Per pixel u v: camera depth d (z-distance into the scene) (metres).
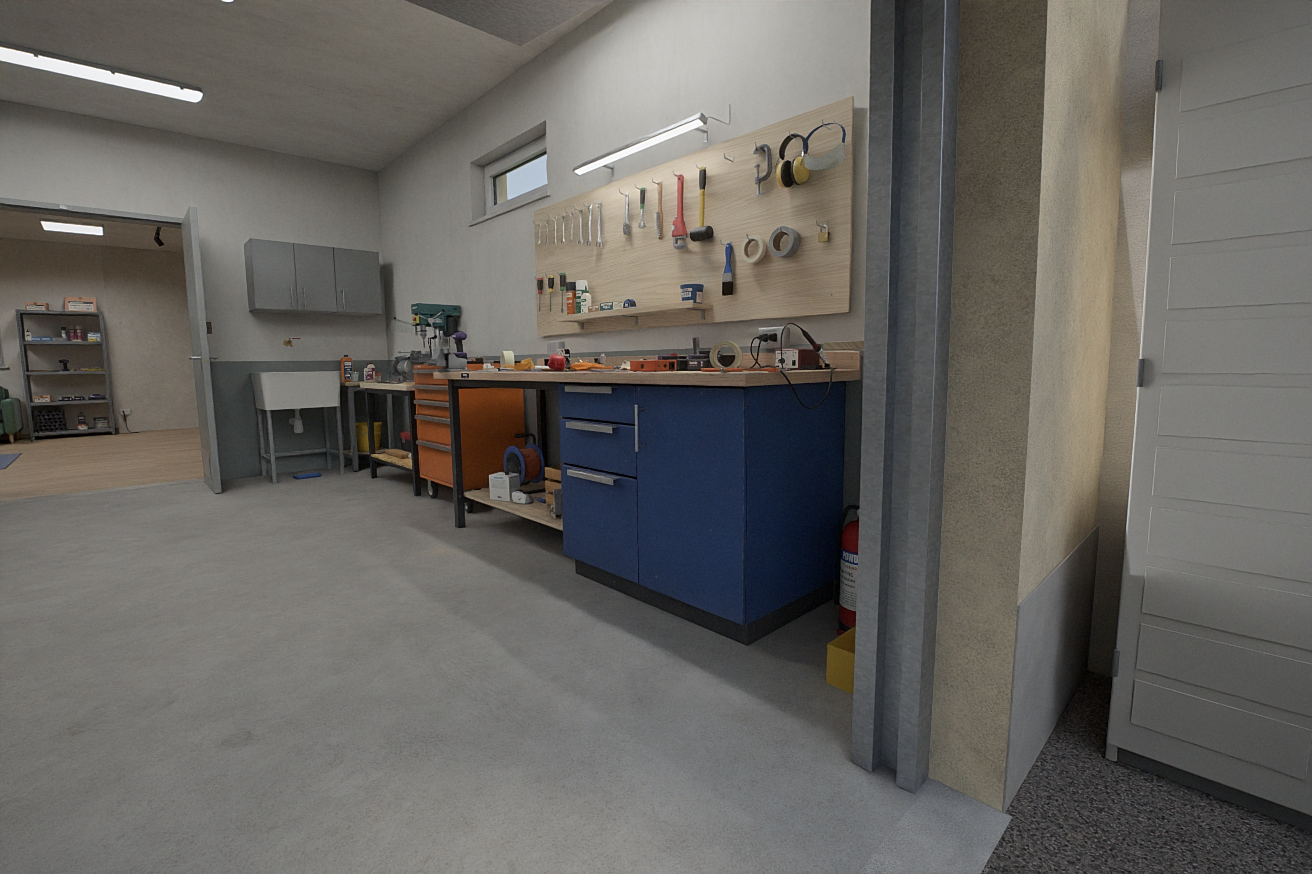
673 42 2.706
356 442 5.189
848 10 2.087
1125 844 1.092
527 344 3.846
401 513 3.713
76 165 4.119
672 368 2.111
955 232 1.161
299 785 1.287
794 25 2.248
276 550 2.975
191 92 3.747
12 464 5.813
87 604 2.288
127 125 4.292
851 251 2.141
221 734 1.468
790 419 1.961
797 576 2.063
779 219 2.336
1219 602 1.152
